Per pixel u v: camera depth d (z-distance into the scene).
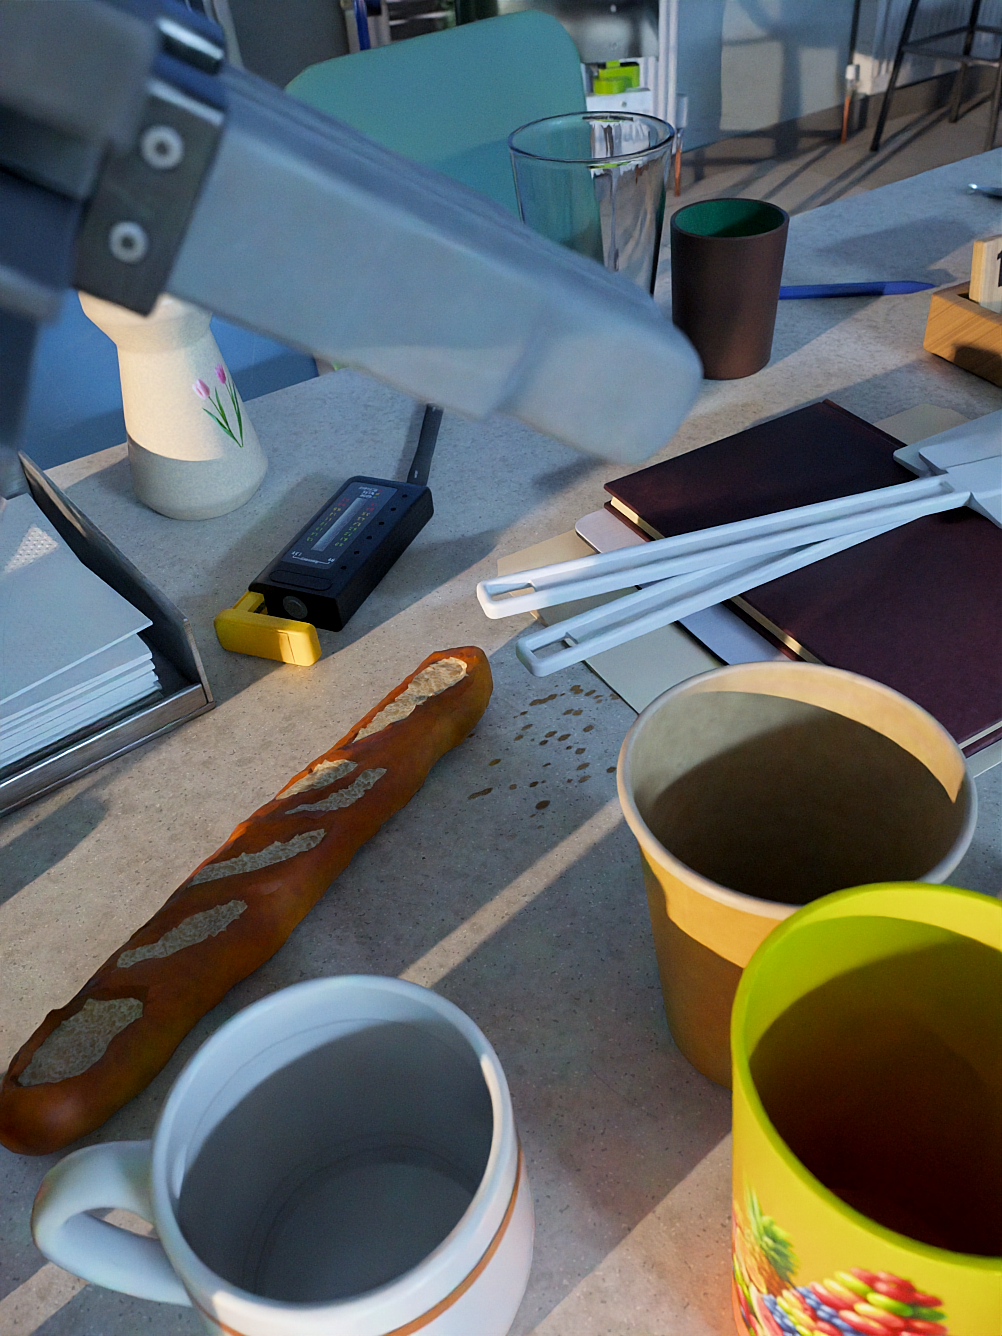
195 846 0.433
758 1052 0.251
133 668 0.477
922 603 0.483
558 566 0.491
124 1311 0.307
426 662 0.472
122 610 0.487
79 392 0.876
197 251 0.129
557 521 0.585
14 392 0.105
